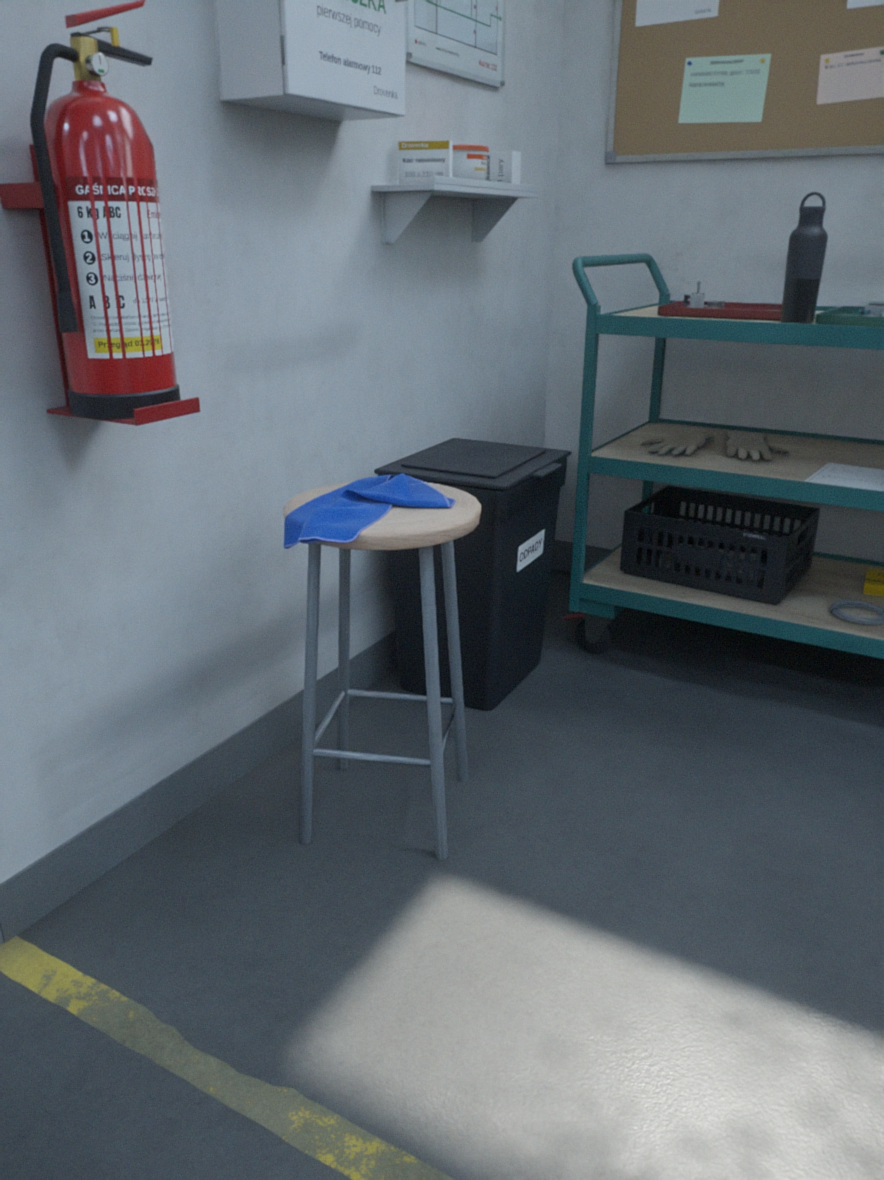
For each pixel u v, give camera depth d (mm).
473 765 1889
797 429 2485
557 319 2730
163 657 1604
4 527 1286
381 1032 1257
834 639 2010
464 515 1467
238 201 1558
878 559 2484
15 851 1406
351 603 2091
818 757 1919
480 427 2482
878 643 1966
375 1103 1154
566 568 2968
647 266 2477
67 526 1378
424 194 1864
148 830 1643
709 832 1678
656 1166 1076
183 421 1542
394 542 1386
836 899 1509
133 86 1335
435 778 1556
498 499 1876
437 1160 1083
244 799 1775
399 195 1893
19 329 1250
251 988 1330
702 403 2591
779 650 2412
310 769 1598
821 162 2262
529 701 2148
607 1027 1265
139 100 1349
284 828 1688
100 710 1501
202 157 1472
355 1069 1201
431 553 1444
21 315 1249
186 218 1467
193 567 1627
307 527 1407
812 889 1532
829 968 1367
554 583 2873
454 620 1686
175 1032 1256
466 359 2345
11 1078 1187
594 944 1413
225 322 1584
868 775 1855
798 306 1872
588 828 1689
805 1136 1112
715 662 2344
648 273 2555
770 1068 1203
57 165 1134
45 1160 1082
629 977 1351
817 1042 1242
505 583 1992
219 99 1480
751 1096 1164
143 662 1565
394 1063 1210
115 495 1446
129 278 1190
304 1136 1111
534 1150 1095
